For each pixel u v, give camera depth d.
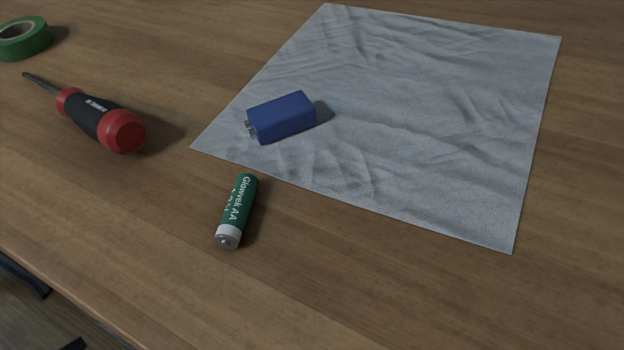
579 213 0.236
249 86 0.358
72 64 0.426
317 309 0.218
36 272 0.260
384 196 0.261
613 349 0.188
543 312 0.202
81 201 0.294
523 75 0.320
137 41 0.441
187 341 0.216
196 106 0.350
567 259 0.219
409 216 0.248
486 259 0.224
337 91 0.338
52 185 0.309
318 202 0.265
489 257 0.225
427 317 0.208
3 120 0.375
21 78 0.421
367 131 0.302
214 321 0.221
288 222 0.258
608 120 0.279
